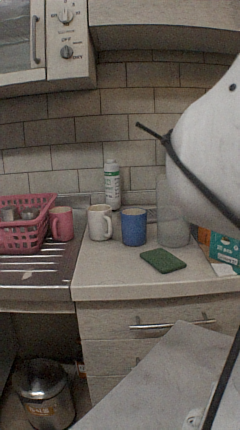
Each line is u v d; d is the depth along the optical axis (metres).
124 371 0.739
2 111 1.044
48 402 0.925
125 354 0.717
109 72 1.005
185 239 0.819
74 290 0.614
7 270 0.684
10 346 1.301
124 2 0.655
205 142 0.169
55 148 1.095
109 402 0.367
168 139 0.194
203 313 0.664
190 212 0.196
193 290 0.616
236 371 0.229
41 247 0.815
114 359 0.723
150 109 1.050
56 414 0.962
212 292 0.619
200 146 0.171
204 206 0.182
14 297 0.622
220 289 0.617
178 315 0.677
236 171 0.159
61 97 1.033
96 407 0.358
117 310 0.670
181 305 0.668
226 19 0.664
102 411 0.351
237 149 0.156
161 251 0.733
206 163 0.170
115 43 0.883
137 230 0.773
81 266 0.696
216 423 0.229
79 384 1.292
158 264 0.669
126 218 0.767
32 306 0.673
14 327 1.383
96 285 0.613
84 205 1.155
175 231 0.880
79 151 1.100
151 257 0.705
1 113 1.046
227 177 0.163
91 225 0.823
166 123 1.067
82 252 0.769
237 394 0.222
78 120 1.062
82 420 0.335
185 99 1.036
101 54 0.982
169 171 0.198
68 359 1.450
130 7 0.660
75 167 1.119
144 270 0.665
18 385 0.938
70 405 1.034
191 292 0.618
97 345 0.706
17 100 1.032
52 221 0.827
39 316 1.356
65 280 0.636
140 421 0.332
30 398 0.901
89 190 1.149
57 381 0.969
